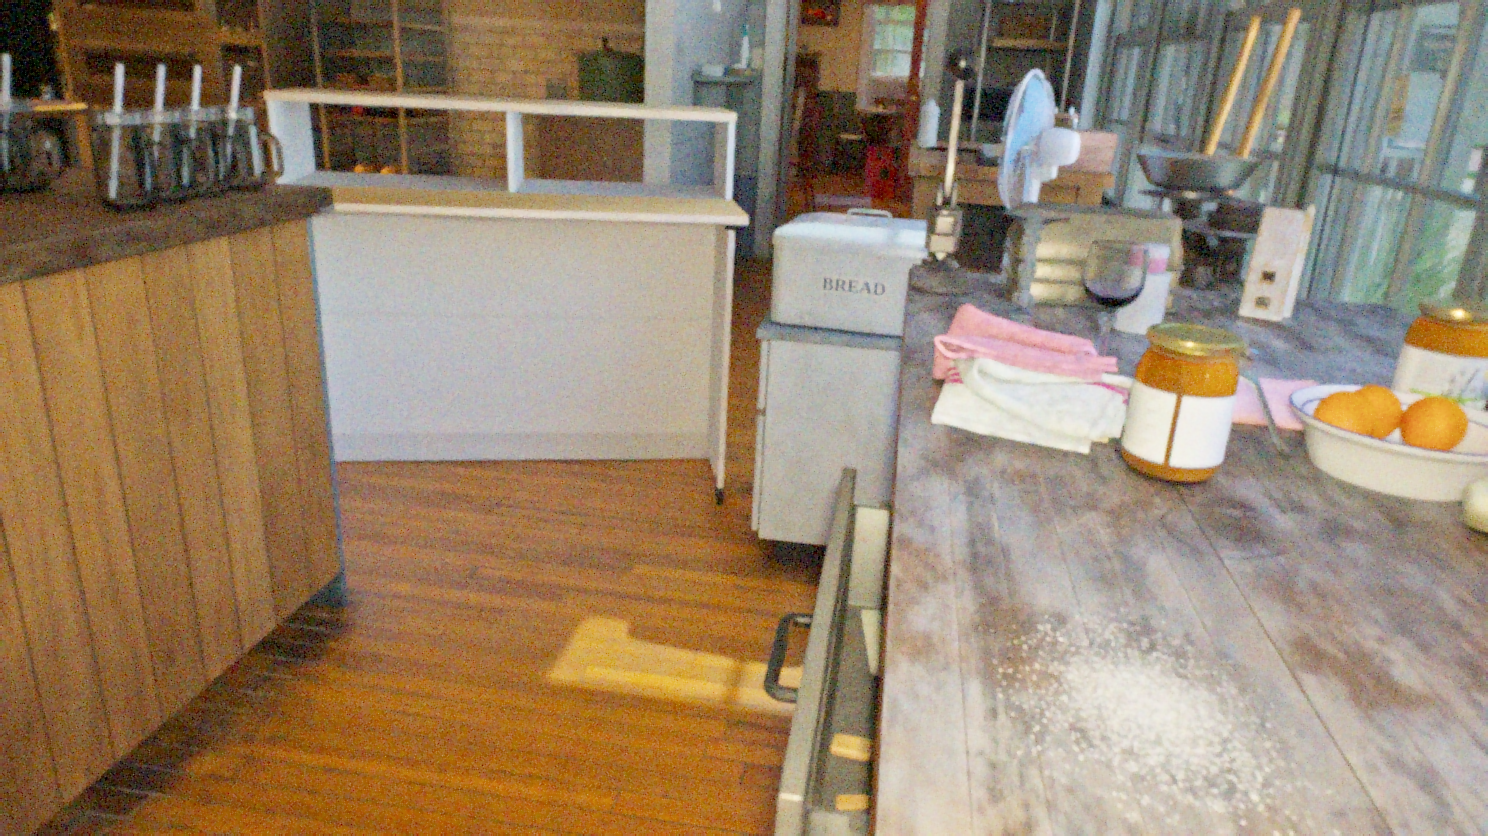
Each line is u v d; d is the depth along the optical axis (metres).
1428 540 0.739
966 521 0.729
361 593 2.263
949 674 0.541
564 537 2.577
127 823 1.571
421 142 6.608
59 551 1.417
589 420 3.036
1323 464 0.861
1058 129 2.926
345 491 2.776
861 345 2.269
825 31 12.067
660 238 2.881
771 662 0.820
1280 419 0.968
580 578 2.378
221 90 5.657
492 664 2.025
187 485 1.662
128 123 1.500
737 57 5.881
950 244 1.642
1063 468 0.840
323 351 2.017
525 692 1.942
